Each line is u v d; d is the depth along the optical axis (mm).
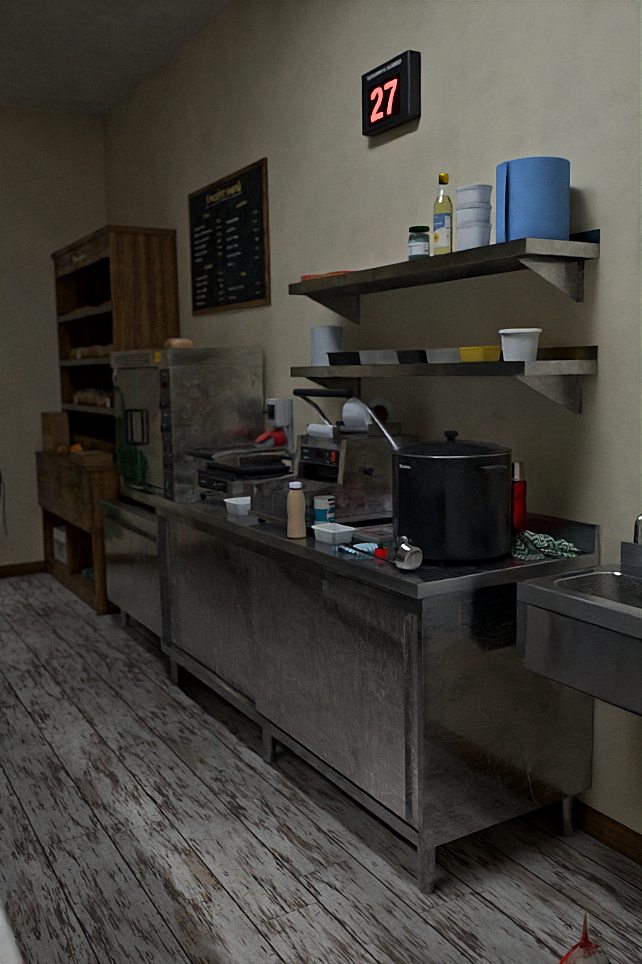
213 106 4462
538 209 2297
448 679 2224
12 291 5856
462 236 2521
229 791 2886
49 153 5892
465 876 2380
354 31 3316
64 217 5983
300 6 3644
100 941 2135
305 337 3824
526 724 2387
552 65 2477
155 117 5176
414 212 3081
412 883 2352
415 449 2374
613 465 2398
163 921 2208
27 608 5197
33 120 5819
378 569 2301
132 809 2778
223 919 2212
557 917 2196
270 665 2949
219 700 3687
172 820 2705
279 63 3835
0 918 802
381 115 3111
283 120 3844
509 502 2401
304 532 2754
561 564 2389
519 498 2602
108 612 5031
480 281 2810
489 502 2331
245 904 2272
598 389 2423
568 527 2534
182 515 3547
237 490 3387
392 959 2051
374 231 3304
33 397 5994
